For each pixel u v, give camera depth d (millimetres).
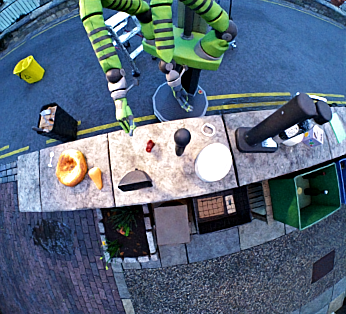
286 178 887
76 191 747
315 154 720
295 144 739
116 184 746
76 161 728
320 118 347
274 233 1491
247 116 782
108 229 1511
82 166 726
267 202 1091
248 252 1478
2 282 1407
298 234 1460
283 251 1437
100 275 1490
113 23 1254
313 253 1373
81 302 1401
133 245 1477
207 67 788
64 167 748
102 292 1440
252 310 1288
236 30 536
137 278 1480
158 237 1200
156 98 1578
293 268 1367
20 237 1593
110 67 488
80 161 726
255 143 665
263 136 570
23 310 1303
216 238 1533
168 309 1376
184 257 1510
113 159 770
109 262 1421
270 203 1087
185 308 1370
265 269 1411
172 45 500
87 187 749
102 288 1455
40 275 1476
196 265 1487
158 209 1245
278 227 1501
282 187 929
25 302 1348
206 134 754
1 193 1736
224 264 1469
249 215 1240
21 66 1821
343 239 1338
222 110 1802
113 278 1480
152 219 1605
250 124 773
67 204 735
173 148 766
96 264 1525
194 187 728
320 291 1199
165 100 1567
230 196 1607
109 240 1495
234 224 1286
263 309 1272
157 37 475
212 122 783
